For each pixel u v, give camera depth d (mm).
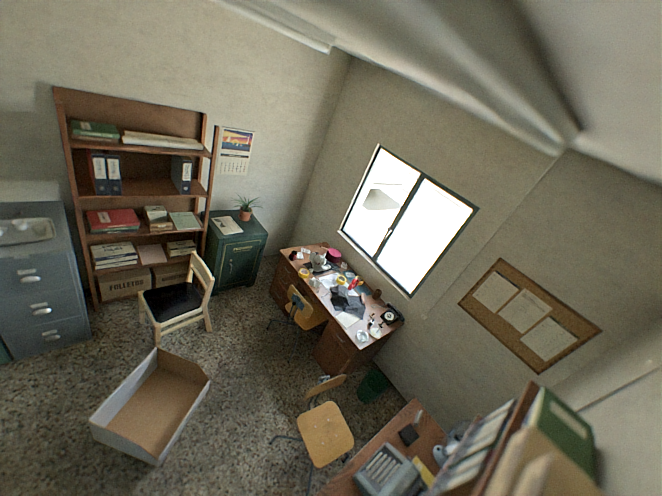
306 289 2842
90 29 1628
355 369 2948
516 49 357
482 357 2315
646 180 1451
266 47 2278
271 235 3830
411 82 2398
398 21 237
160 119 2136
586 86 432
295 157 3208
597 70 350
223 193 2931
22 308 1821
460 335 2427
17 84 1590
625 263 1612
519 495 697
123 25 1702
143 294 2351
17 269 1658
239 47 2161
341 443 1988
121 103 1929
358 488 1579
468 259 2278
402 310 2841
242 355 2717
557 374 1944
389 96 2574
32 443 1730
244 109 2498
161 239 2813
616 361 1538
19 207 1889
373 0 212
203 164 2595
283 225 3848
